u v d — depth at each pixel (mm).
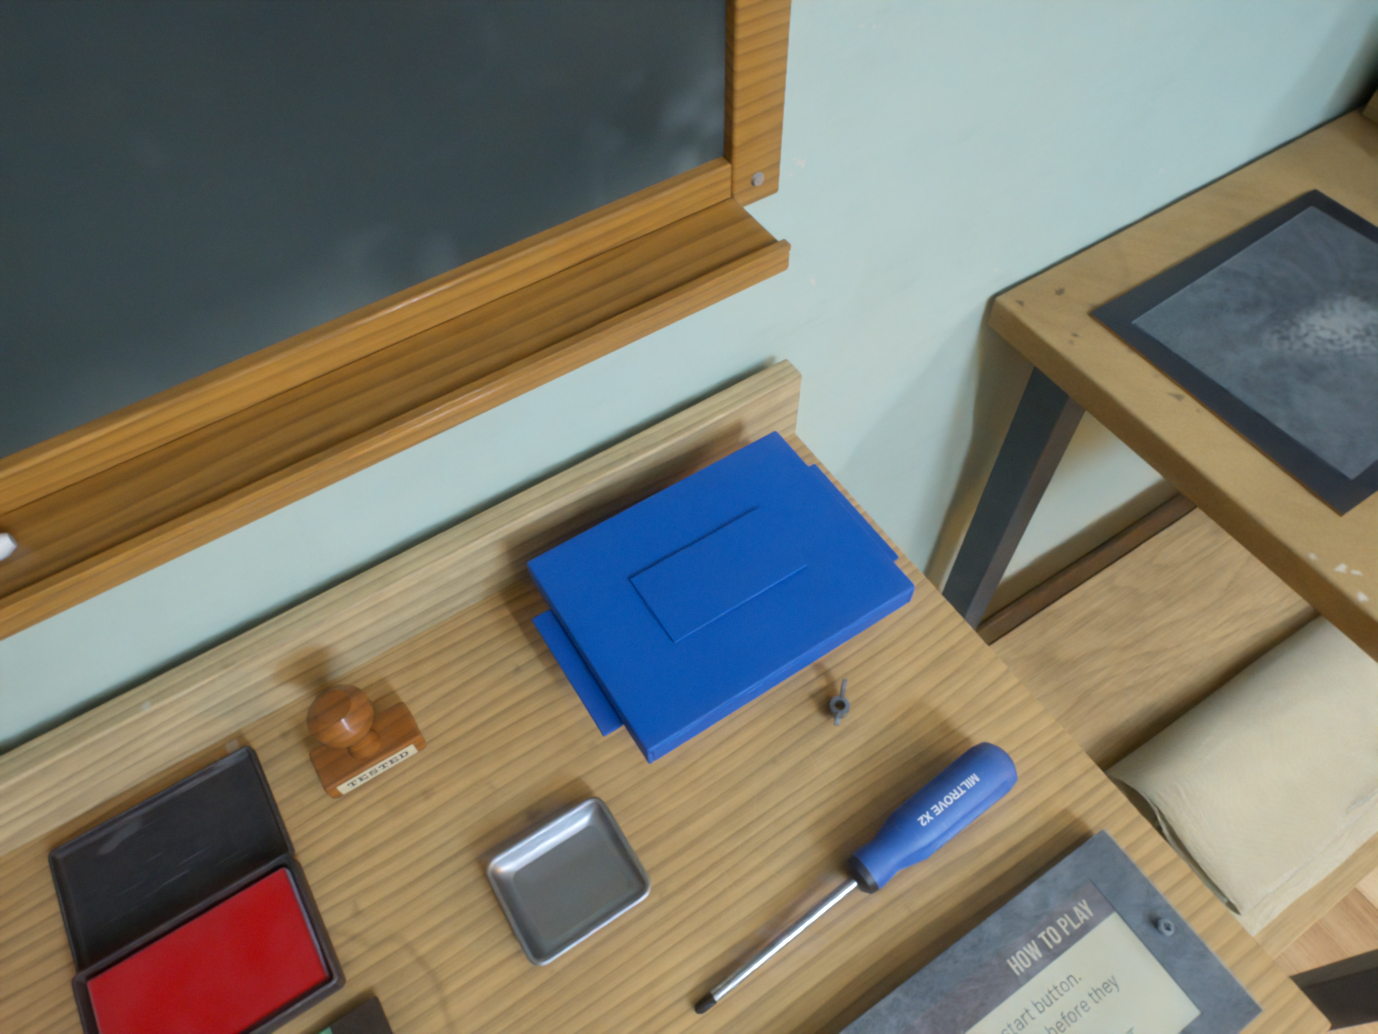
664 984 470
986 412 901
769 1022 460
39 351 348
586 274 448
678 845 507
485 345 423
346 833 514
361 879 501
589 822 510
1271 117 793
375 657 572
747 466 562
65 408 369
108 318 353
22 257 322
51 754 479
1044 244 732
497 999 468
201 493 381
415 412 397
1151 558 1308
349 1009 466
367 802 523
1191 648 1231
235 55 314
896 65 504
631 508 546
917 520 1004
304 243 376
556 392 539
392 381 412
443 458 525
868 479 860
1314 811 1089
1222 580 1286
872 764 530
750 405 604
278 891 484
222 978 462
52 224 320
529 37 367
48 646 463
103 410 379
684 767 531
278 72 325
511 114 386
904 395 781
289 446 393
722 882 496
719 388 626
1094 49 591
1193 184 801
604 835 506
